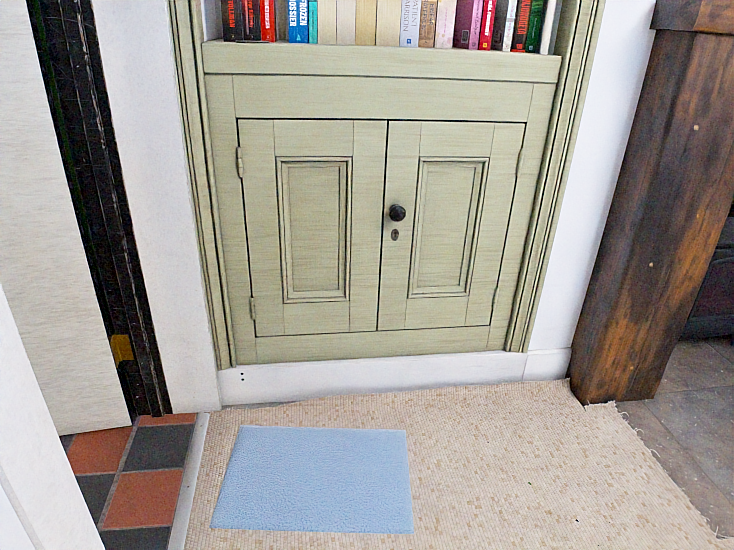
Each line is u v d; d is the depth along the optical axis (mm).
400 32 1027
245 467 1146
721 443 1262
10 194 909
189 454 1175
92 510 1023
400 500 1083
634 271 1180
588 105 1092
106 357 1129
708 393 1444
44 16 827
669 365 1562
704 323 1572
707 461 1206
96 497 1053
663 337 1304
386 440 1241
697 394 1439
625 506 1085
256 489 1093
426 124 1064
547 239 1227
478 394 1398
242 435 1235
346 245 1176
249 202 1091
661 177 1063
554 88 1064
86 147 944
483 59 1010
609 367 1325
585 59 1022
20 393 351
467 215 1200
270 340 1277
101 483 1086
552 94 1070
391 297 1266
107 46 866
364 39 1026
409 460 1189
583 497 1105
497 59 1014
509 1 1029
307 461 1171
